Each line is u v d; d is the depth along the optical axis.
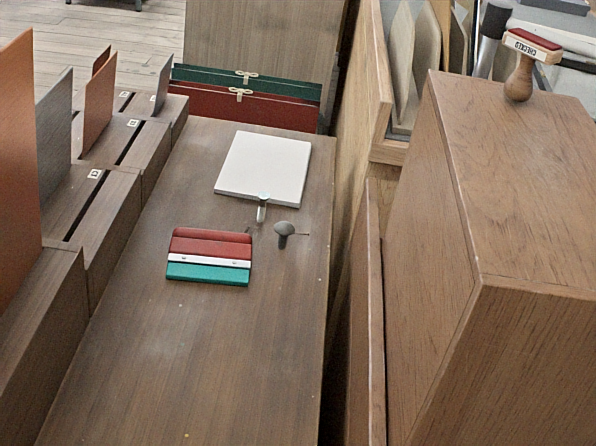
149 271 0.894
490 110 0.631
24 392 0.598
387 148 0.997
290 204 1.058
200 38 1.922
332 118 2.459
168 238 0.960
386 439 0.589
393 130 1.018
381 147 0.997
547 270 0.421
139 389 0.724
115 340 0.782
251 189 1.072
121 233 0.897
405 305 0.631
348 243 1.138
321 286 0.910
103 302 0.833
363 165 1.093
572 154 0.574
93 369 0.739
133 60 3.368
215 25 1.892
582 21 1.816
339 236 1.337
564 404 0.462
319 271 0.937
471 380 0.456
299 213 1.052
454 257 0.480
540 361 0.438
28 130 0.600
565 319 0.412
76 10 3.956
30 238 0.665
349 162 1.383
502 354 0.438
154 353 0.772
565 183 0.525
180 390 0.731
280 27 1.873
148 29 3.781
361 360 0.722
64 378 0.722
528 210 0.482
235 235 0.940
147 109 1.187
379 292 0.762
